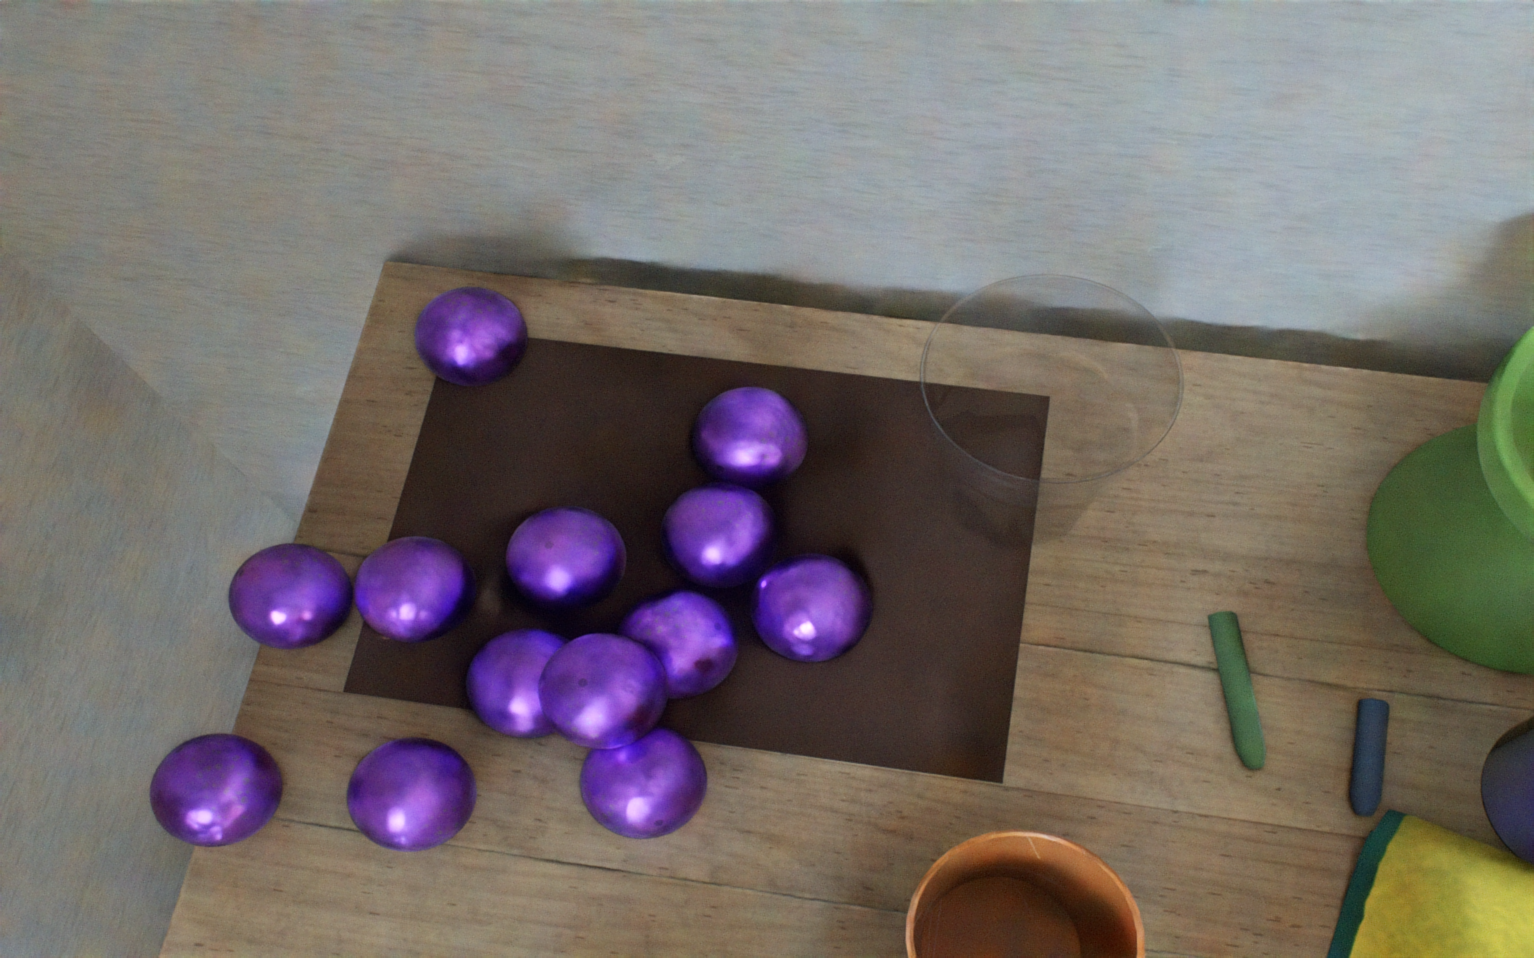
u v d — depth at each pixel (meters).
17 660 0.825
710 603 0.557
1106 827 0.551
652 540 0.603
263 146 0.622
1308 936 0.534
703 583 0.572
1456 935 0.527
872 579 0.592
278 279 0.744
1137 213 0.570
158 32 0.554
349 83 0.567
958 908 0.540
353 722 0.580
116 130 0.628
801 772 0.564
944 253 0.620
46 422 0.817
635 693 0.516
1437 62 0.464
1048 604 0.585
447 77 0.554
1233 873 0.543
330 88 0.573
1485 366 0.642
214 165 0.644
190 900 0.556
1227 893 0.540
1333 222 0.556
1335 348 0.647
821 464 0.612
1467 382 0.614
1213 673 0.572
